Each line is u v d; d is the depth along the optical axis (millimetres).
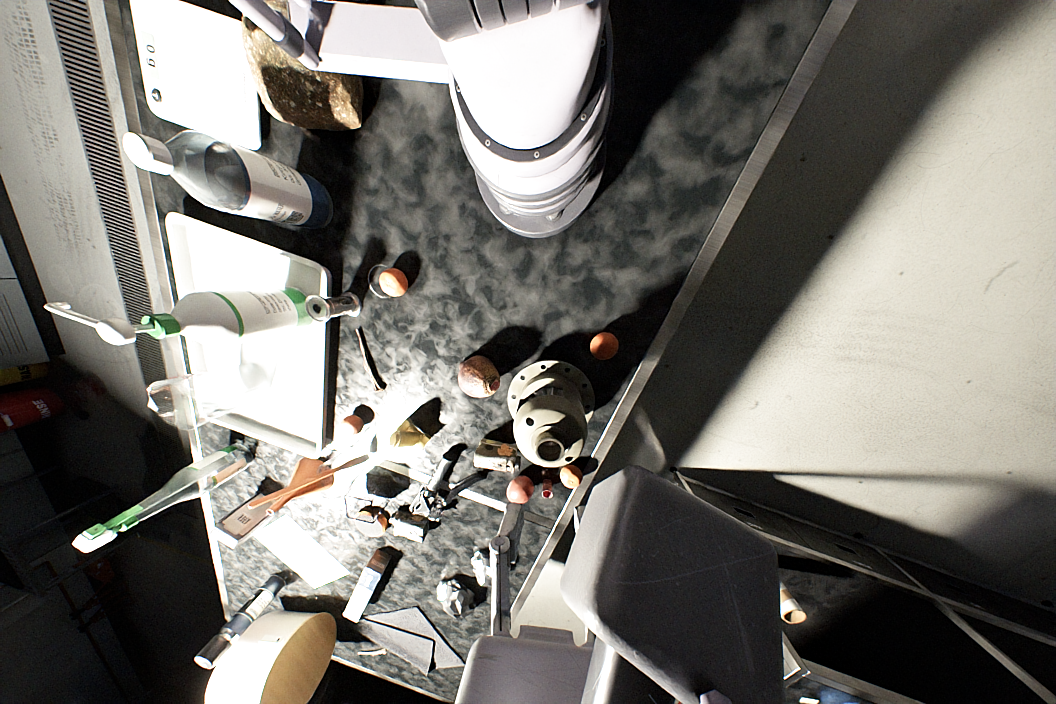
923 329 1112
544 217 397
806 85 346
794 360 1221
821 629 1336
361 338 556
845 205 1010
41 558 2415
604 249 443
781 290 1133
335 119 397
